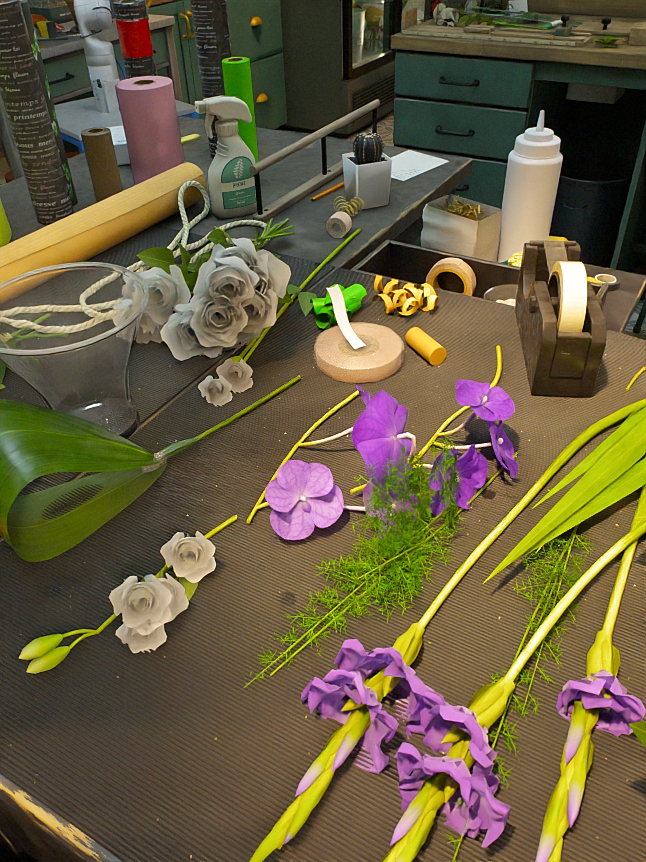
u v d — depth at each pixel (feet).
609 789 1.548
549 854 1.399
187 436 2.557
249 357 2.947
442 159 4.807
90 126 7.461
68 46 8.863
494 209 3.803
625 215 7.747
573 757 1.557
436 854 1.457
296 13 13.601
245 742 1.659
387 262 3.909
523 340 2.881
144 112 4.126
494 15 8.251
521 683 1.751
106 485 2.363
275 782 1.586
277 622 1.919
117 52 9.659
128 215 3.782
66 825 1.536
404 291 3.126
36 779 1.609
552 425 2.532
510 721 1.679
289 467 2.112
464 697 1.727
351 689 1.699
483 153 8.098
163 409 2.713
